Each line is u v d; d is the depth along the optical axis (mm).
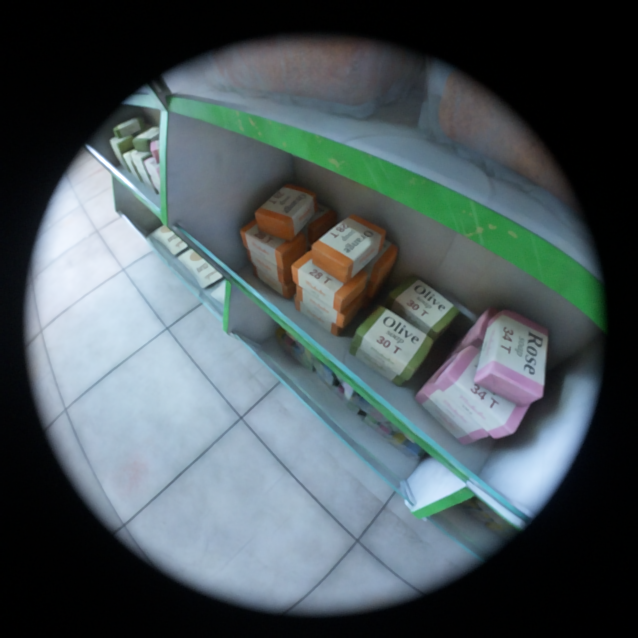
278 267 389
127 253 1002
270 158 378
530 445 238
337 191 390
